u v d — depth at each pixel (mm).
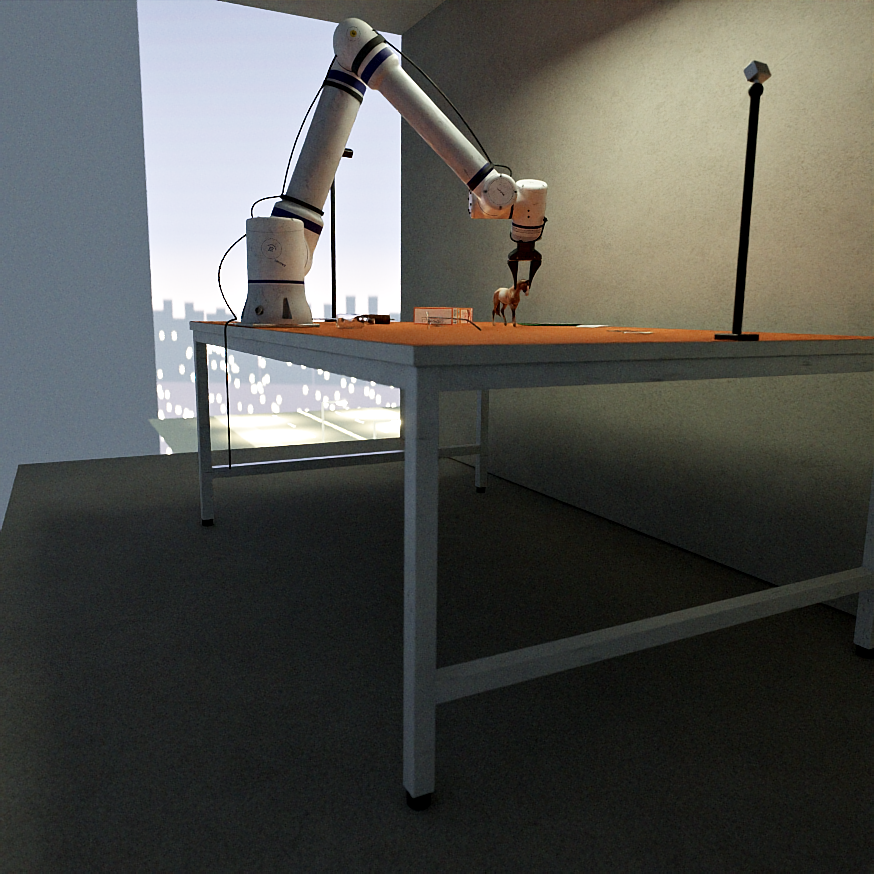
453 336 1487
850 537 2058
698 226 2472
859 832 1209
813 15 2056
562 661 1347
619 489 2916
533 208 2230
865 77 1937
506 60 3432
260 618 2014
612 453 2940
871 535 1783
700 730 1498
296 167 2189
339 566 2427
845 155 1999
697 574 2390
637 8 2659
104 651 1812
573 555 2562
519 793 1297
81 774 1336
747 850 1165
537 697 1619
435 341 1245
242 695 1614
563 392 3204
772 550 2292
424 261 4336
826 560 2128
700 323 2491
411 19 4175
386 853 1150
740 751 1428
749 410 2335
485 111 3625
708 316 2459
